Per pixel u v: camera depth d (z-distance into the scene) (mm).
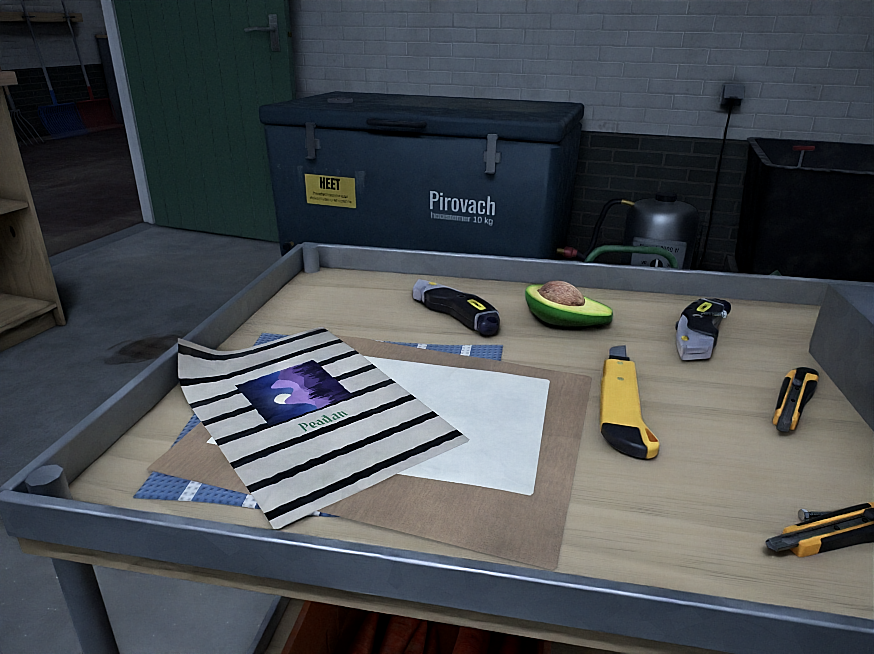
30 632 1191
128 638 1182
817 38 2440
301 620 767
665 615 364
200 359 648
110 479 501
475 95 2939
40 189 4263
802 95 2531
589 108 2804
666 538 450
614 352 685
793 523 465
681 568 426
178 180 3349
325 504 472
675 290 856
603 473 515
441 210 2403
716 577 419
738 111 2625
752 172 2458
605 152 2858
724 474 515
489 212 2345
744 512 475
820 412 600
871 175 2002
